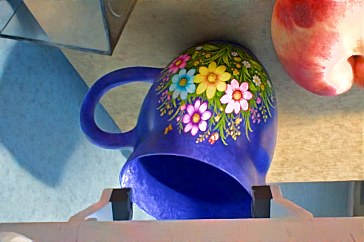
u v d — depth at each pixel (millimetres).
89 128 358
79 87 518
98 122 542
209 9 374
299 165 491
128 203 272
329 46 272
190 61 358
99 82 383
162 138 323
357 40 269
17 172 436
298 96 420
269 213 268
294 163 491
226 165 310
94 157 531
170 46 412
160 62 429
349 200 1723
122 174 349
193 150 310
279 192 270
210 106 329
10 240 114
